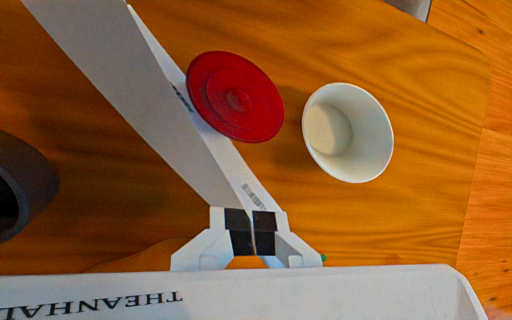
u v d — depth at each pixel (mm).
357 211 428
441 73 403
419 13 401
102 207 284
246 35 284
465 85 430
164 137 193
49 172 244
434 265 158
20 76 228
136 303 85
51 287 79
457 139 464
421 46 374
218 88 174
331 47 324
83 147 261
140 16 246
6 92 228
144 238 312
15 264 271
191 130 126
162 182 300
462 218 546
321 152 362
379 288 130
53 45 230
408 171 443
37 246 273
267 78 201
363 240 455
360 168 334
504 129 1356
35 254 275
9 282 76
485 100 460
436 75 401
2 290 74
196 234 335
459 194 516
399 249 500
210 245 115
